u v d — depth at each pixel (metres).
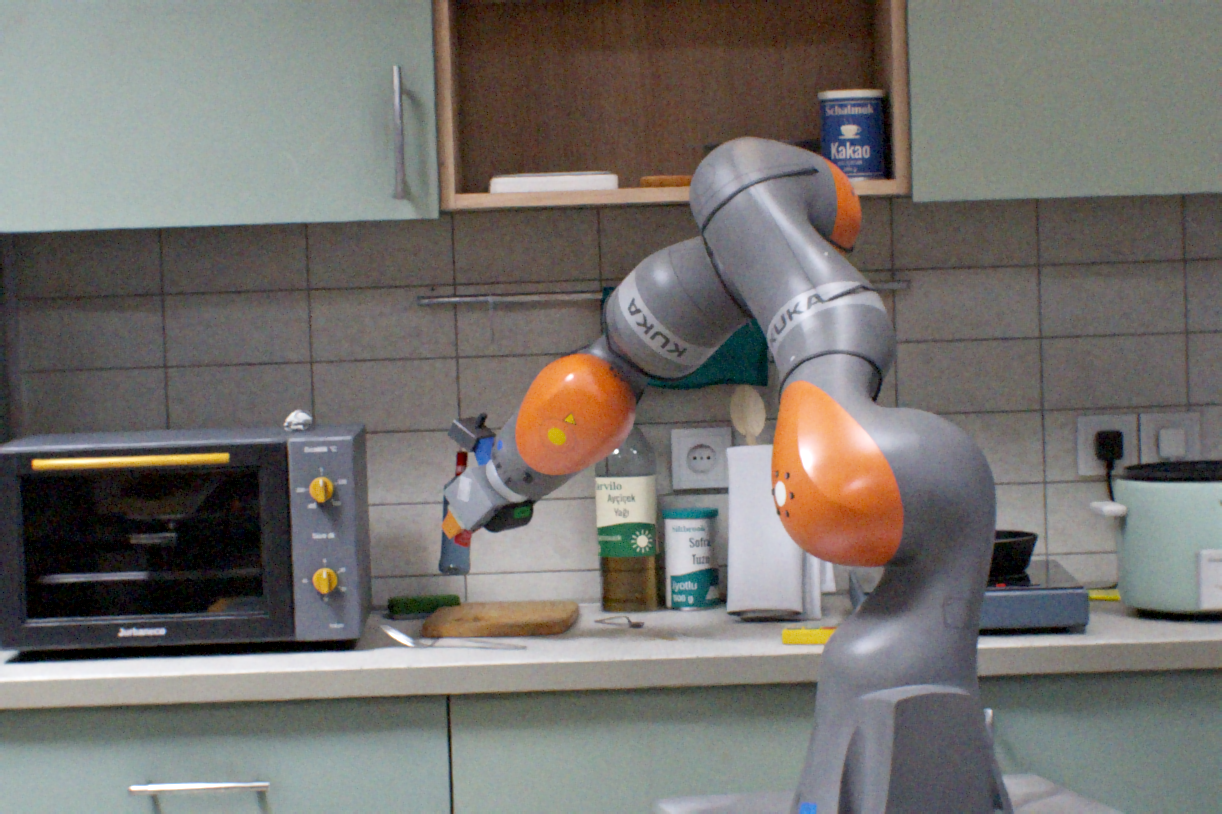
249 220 4.268
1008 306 4.601
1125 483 4.254
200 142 4.263
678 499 4.613
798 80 4.571
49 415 4.604
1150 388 4.608
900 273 4.599
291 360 4.601
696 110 4.573
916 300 4.600
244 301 4.597
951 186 4.270
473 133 4.573
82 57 4.258
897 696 3.514
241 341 4.600
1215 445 4.612
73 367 4.601
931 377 4.606
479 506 4.118
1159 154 4.269
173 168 4.265
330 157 4.265
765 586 4.353
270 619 4.162
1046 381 4.607
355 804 4.059
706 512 4.512
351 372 4.602
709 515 4.516
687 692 4.054
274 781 4.057
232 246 4.593
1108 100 4.265
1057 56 4.262
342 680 4.025
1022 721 4.057
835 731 3.578
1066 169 4.269
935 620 3.567
